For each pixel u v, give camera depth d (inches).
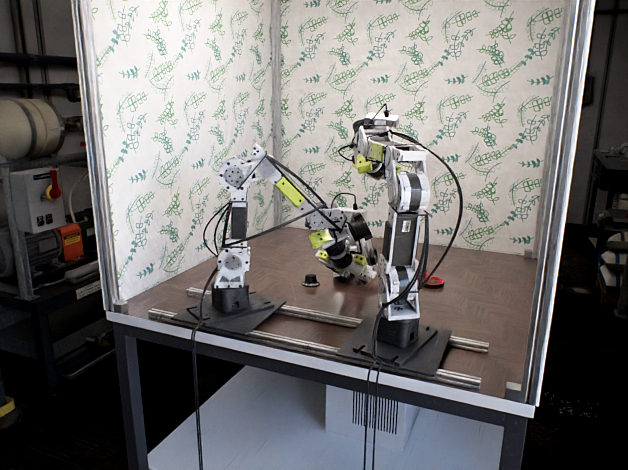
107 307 57.29
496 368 46.42
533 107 73.03
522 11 70.64
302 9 82.63
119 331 58.04
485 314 57.64
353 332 50.77
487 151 76.90
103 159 53.31
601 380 101.69
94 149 52.41
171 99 63.74
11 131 91.93
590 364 107.67
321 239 53.69
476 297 62.35
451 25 74.61
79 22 49.47
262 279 67.45
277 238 85.92
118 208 57.62
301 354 48.54
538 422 88.60
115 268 56.64
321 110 85.54
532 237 77.36
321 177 88.48
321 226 52.83
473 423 73.52
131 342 59.01
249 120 81.33
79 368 103.80
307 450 67.67
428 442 69.45
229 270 53.15
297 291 63.60
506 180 76.85
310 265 73.00
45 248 100.59
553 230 37.25
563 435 85.25
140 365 105.45
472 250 80.67
